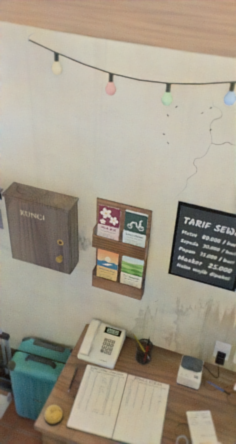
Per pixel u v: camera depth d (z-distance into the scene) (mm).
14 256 2275
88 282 2356
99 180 1963
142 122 1740
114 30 521
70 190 2049
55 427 2092
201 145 1712
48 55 1718
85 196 2039
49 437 2143
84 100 1771
